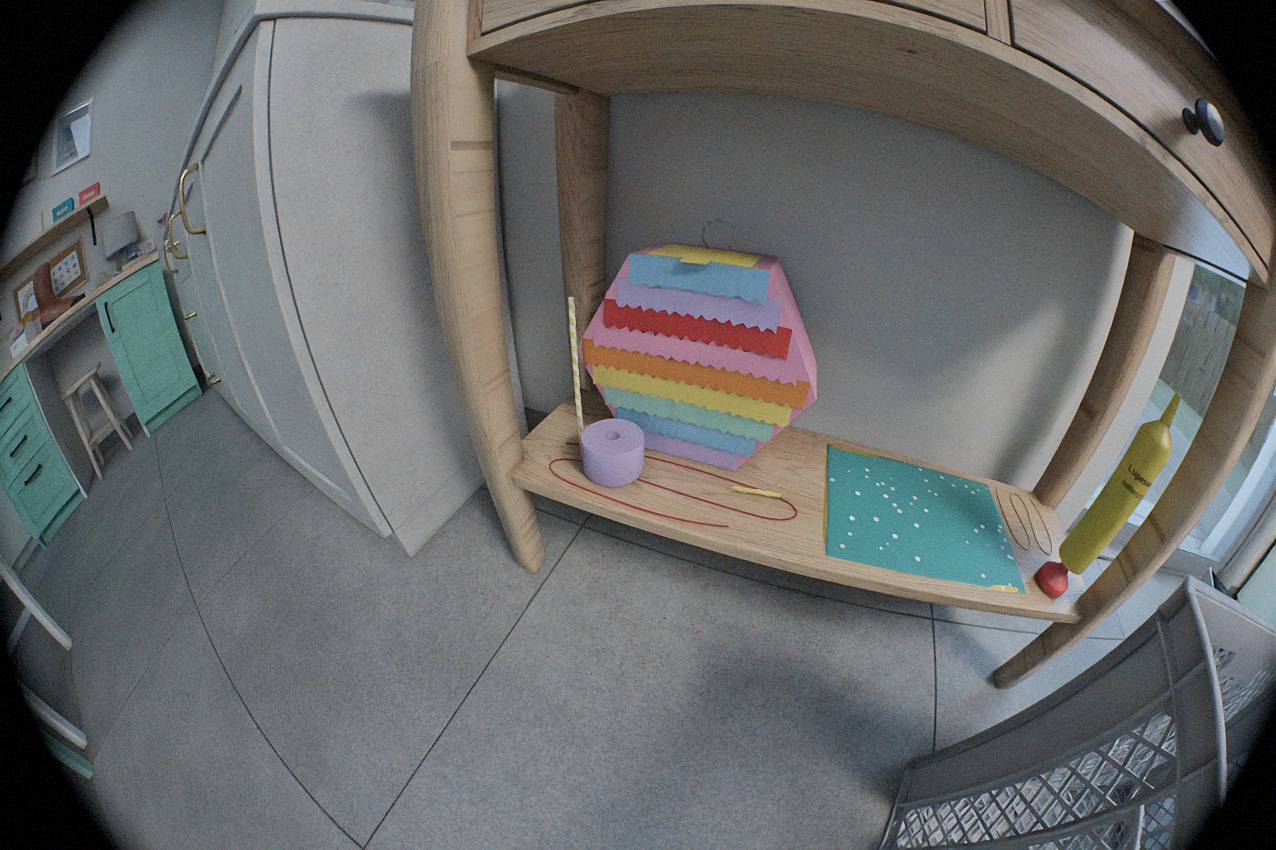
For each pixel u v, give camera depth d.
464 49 0.173
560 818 0.273
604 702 0.398
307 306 0.301
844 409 0.544
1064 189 0.228
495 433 0.389
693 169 0.432
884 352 0.473
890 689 0.388
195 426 0.804
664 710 0.392
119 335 0.472
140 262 0.477
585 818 0.276
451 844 0.221
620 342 0.408
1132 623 0.319
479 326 0.323
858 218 0.392
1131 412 0.300
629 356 0.416
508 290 0.645
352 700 0.336
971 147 0.272
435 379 0.528
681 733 0.367
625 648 0.460
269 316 0.310
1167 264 0.134
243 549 0.478
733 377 0.384
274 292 0.261
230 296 0.358
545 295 0.625
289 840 0.134
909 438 0.523
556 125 0.370
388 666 0.391
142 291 0.542
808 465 0.464
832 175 0.374
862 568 0.336
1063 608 0.250
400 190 0.359
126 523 0.385
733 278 0.328
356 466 0.421
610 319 0.398
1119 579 0.192
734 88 0.300
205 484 0.592
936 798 0.203
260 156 0.174
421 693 0.372
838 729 0.355
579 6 0.142
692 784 0.315
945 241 0.357
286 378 0.373
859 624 0.478
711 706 0.396
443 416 0.563
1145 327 0.194
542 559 0.562
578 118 0.358
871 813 0.254
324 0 0.109
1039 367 0.371
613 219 0.510
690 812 0.286
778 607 0.511
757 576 0.557
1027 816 0.160
